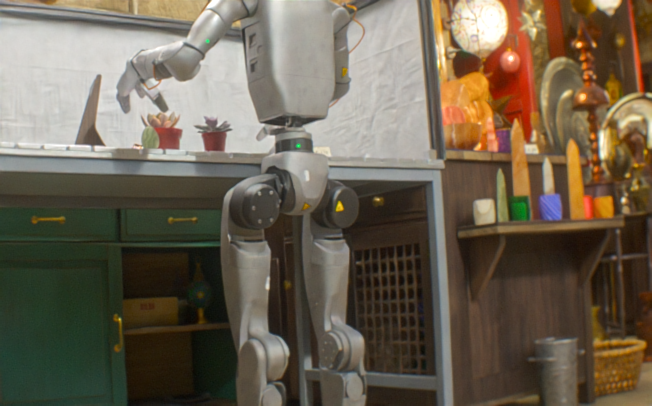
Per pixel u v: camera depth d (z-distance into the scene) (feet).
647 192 13.289
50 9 9.150
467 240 8.894
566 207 9.862
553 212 8.936
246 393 5.898
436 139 8.232
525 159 9.077
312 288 6.546
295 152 6.230
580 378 9.579
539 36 21.147
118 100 7.123
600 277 14.765
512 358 8.975
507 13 16.866
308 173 6.224
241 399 5.945
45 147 6.307
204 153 6.954
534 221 8.618
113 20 9.473
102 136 9.326
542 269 9.444
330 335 6.304
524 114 16.360
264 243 6.138
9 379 9.117
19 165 6.219
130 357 11.440
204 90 10.026
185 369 11.822
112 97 9.457
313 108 6.347
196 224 10.638
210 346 11.490
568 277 9.675
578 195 9.265
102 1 12.181
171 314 10.691
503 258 9.125
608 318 14.550
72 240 9.797
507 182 9.364
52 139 9.022
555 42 20.679
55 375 9.393
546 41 20.939
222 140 7.399
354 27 9.627
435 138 8.231
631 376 9.950
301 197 6.189
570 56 20.217
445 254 8.100
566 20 20.355
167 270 11.940
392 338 9.287
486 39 15.984
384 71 9.139
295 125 6.390
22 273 9.407
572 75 16.695
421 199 8.964
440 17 15.707
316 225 6.616
